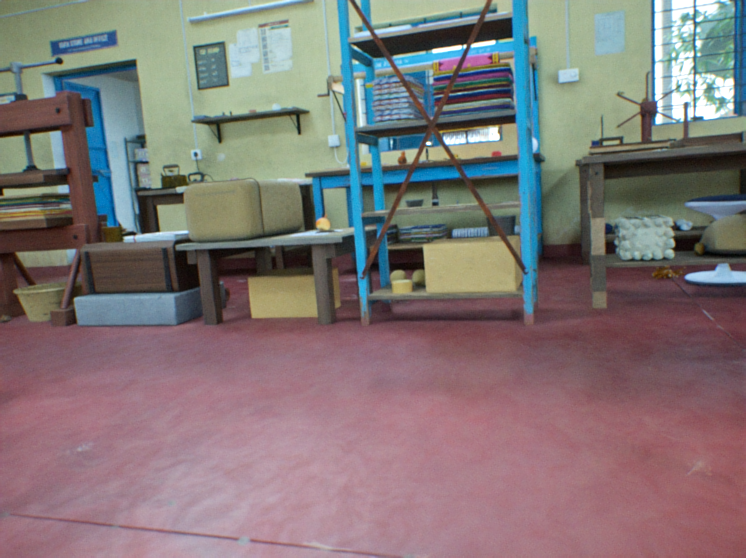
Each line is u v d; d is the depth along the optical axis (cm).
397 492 124.4
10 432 177.4
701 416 152.4
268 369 223.7
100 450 158.6
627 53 466.0
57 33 616.3
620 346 220.6
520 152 255.4
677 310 272.3
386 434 154.9
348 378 205.2
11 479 145.1
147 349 271.0
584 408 163.0
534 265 293.1
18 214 361.4
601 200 281.9
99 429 174.1
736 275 340.5
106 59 603.8
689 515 108.9
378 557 102.7
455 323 278.1
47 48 622.5
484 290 271.8
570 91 481.7
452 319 287.2
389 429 158.0
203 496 129.0
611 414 157.6
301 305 319.4
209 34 567.0
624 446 138.4
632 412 158.0
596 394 173.0
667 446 136.9
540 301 315.7
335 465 139.1
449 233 526.6
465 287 274.2
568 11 473.5
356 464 138.8
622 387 177.3
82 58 611.9
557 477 126.0
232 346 264.7
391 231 487.8
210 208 309.6
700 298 294.6
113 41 597.7
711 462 128.1
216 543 110.7
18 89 364.2
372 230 327.4
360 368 216.2
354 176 278.6
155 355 258.6
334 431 159.4
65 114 347.9
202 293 314.8
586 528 107.0
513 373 197.7
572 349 221.1
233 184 304.1
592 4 468.4
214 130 579.8
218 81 570.5
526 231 259.3
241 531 114.1
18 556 111.7
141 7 584.0
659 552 98.9
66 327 340.5
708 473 123.5
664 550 99.3
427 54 506.0
